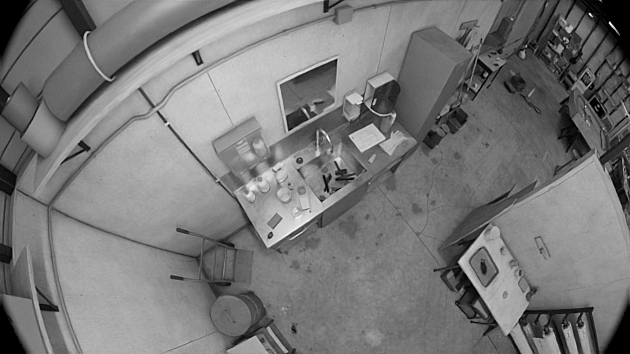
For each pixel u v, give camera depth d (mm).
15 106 197
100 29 333
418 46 1600
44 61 321
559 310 1129
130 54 442
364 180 2017
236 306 1804
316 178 2293
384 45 1524
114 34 360
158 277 1518
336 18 1061
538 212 1354
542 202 1281
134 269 1265
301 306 2402
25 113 247
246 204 1948
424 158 3107
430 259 2564
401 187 2944
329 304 2407
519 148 3191
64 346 318
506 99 3680
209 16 581
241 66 1023
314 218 1999
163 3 398
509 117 3477
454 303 2312
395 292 2432
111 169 903
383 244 2666
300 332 2276
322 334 2264
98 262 916
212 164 1480
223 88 1064
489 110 3517
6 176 327
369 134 2199
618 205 502
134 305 1022
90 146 716
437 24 1622
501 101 3642
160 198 1361
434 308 2314
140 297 1136
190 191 1536
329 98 1681
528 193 1473
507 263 1786
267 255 2640
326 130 2079
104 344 569
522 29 3361
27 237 401
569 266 1064
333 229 2754
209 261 2600
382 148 2128
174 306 1461
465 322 2187
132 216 1270
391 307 2362
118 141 834
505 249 1806
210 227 2170
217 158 1467
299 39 1088
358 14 1135
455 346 2066
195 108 1044
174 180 1336
